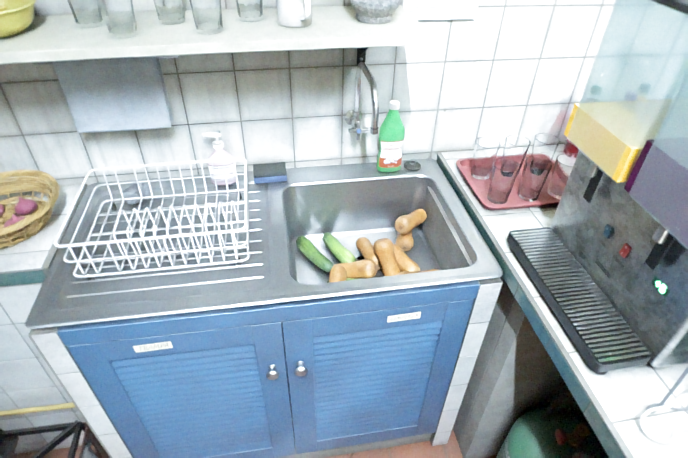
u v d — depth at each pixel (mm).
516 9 1270
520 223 1238
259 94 1304
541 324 988
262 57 1240
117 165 1368
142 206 1311
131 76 1138
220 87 1273
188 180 1405
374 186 1450
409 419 1524
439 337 1245
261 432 1412
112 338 1037
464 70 1360
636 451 764
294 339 1145
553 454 1227
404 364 1304
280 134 1393
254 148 1408
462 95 1411
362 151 1478
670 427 797
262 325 1092
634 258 893
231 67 1243
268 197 1346
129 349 1070
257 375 1229
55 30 996
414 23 1073
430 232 1468
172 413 1278
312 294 1052
